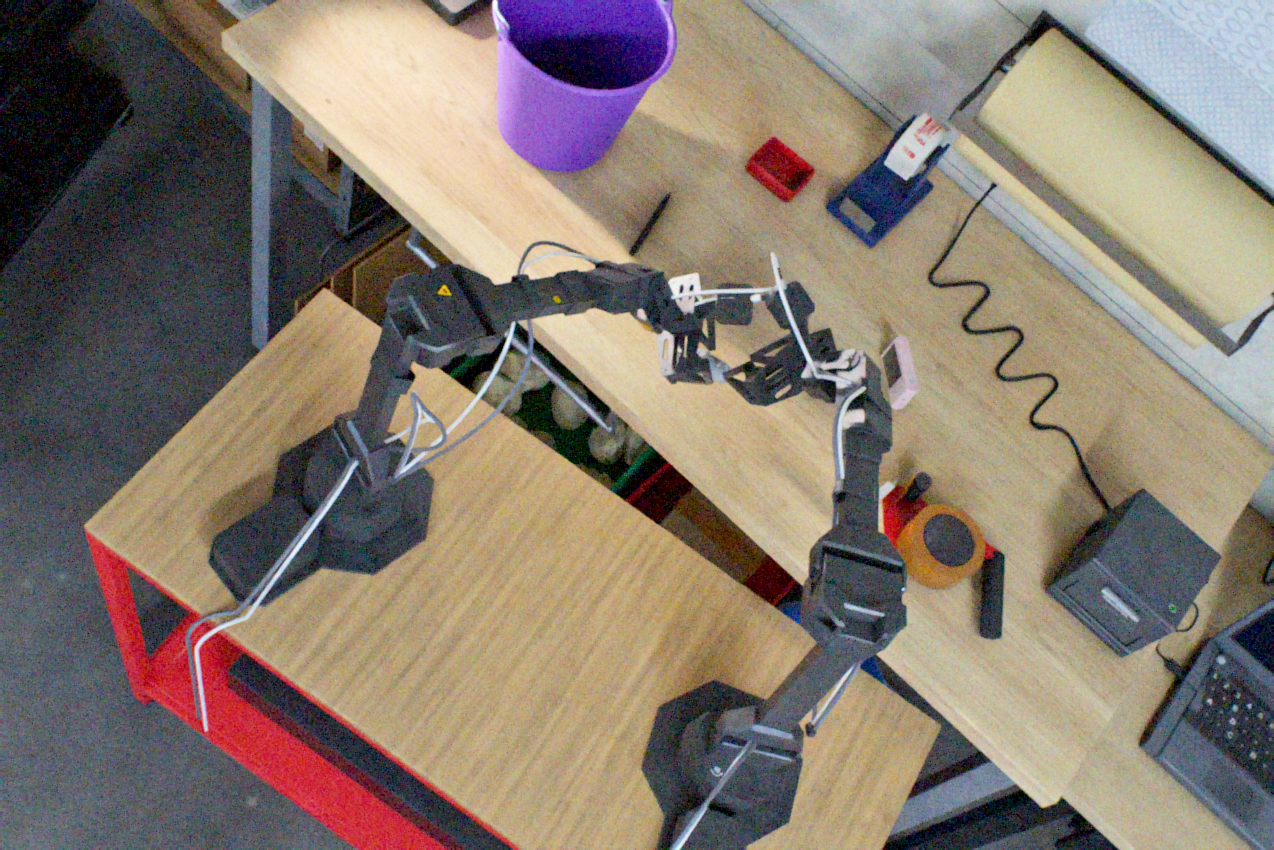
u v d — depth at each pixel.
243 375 1.740
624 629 1.716
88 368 2.544
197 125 2.868
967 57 1.970
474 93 1.950
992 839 2.100
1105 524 1.794
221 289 2.699
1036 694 1.730
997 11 1.889
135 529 1.608
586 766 1.619
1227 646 1.950
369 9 1.972
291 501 1.620
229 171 2.835
